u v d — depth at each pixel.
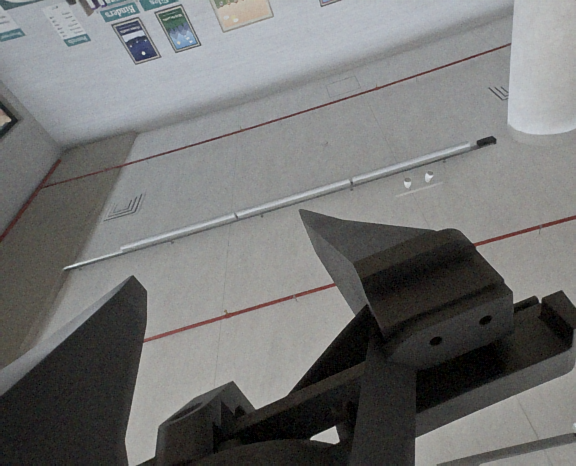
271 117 7.537
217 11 7.273
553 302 0.096
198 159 7.015
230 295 4.449
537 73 4.460
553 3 3.980
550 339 0.096
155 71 7.760
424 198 4.821
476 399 0.095
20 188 7.162
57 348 0.116
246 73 8.004
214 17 7.332
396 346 0.087
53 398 0.110
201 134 7.735
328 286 4.039
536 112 4.740
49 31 7.165
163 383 3.841
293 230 4.993
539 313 0.103
